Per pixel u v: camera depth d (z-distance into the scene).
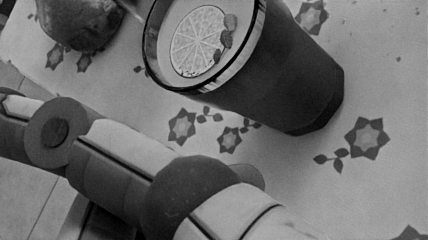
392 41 0.411
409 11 0.410
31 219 1.839
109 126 0.130
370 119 0.404
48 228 1.776
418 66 0.394
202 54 0.350
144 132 0.534
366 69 0.417
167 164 0.121
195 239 0.107
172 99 0.525
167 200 0.115
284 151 0.438
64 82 0.630
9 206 1.928
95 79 0.600
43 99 1.988
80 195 0.146
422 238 0.360
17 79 2.122
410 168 0.377
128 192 0.120
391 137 0.391
